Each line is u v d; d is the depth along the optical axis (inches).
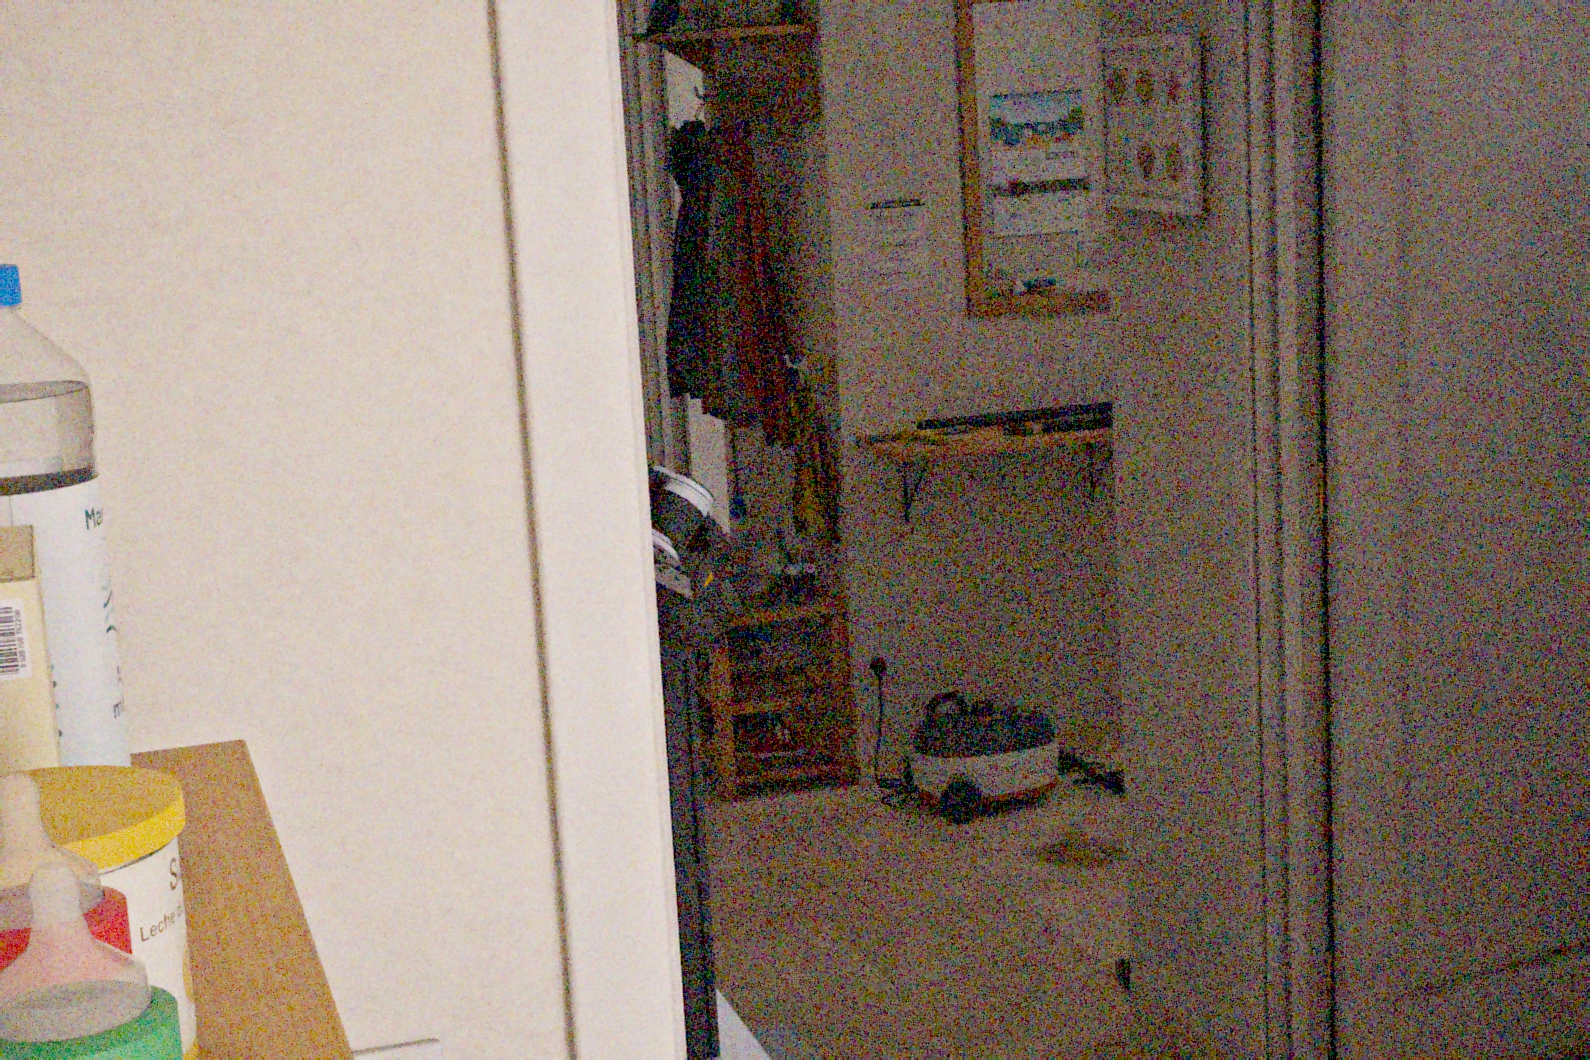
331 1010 41.11
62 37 59.57
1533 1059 167.59
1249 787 157.85
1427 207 153.09
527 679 65.51
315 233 62.03
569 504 64.48
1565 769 165.15
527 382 63.69
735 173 245.07
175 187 60.88
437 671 64.78
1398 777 158.67
